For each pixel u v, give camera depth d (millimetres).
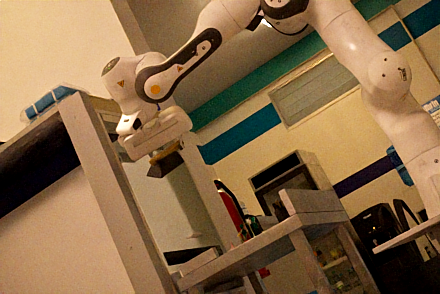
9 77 2722
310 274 1655
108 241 2442
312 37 6775
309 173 6017
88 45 2561
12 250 2636
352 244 2021
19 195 2645
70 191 2537
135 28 2603
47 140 2445
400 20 6356
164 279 1805
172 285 1817
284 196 1691
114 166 1902
